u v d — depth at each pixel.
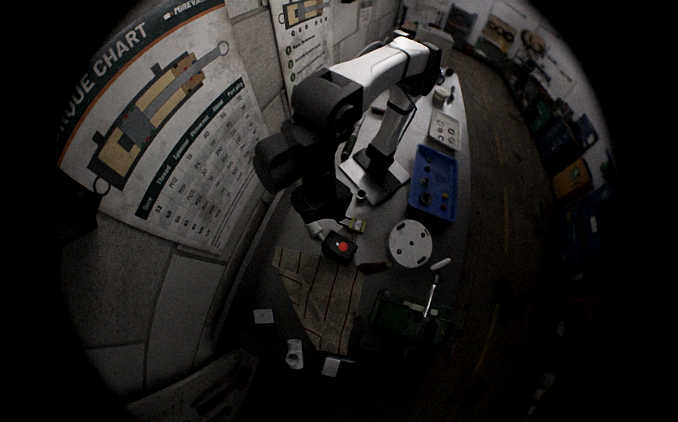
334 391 1.018
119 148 0.097
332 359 0.427
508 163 1.814
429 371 1.049
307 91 0.181
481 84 2.638
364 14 0.499
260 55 0.239
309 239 0.565
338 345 0.453
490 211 1.552
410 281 0.520
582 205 0.805
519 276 1.288
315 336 0.455
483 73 2.975
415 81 0.274
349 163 0.646
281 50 0.271
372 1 0.481
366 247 0.558
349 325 0.475
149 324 0.179
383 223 0.584
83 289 0.057
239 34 0.171
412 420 0.852
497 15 1.592
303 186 0.307
